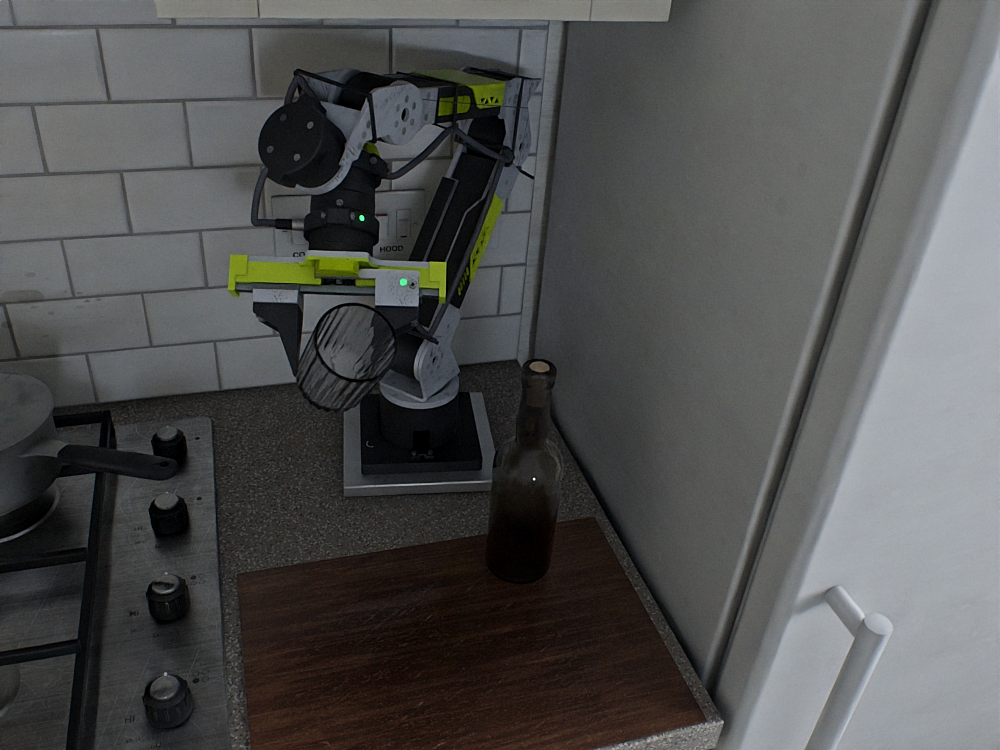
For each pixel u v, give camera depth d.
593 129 0.965
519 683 0.812
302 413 1.138
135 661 0.798
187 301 1.079
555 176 1.090
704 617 0.837
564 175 1.061
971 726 0.947
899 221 0.539
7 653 0.745
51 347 1.060
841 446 0.620
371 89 0.762
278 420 1.122
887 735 0.896
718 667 0.846
